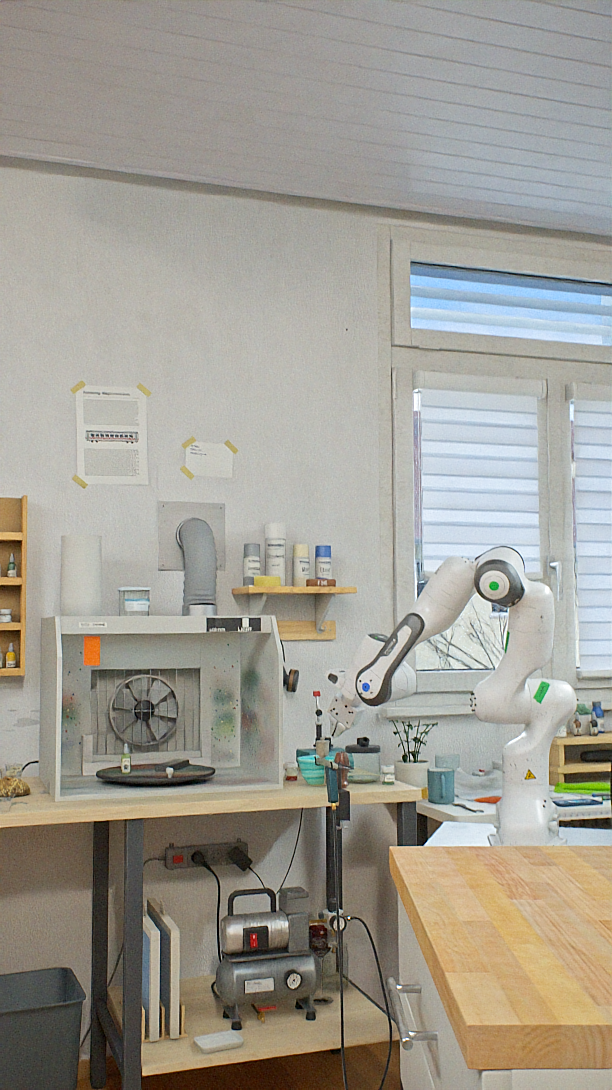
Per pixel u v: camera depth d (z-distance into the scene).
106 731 3.022
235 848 3.186
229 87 2.705
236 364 3.355
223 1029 2.727
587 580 3.669
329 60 2.579
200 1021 2.783
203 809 2.574
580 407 3.700
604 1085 0.940
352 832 3.372
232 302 3.365
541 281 3.978
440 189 3.333
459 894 1.396
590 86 2.715
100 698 3.091
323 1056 3.207
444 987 1.081
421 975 1.385
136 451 3.231
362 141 3.007
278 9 2.369
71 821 2.474
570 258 3.785
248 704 3.062
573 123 2.910
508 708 2.546
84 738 2.968
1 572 3.076
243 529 3.325
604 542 3.694
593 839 2.595
